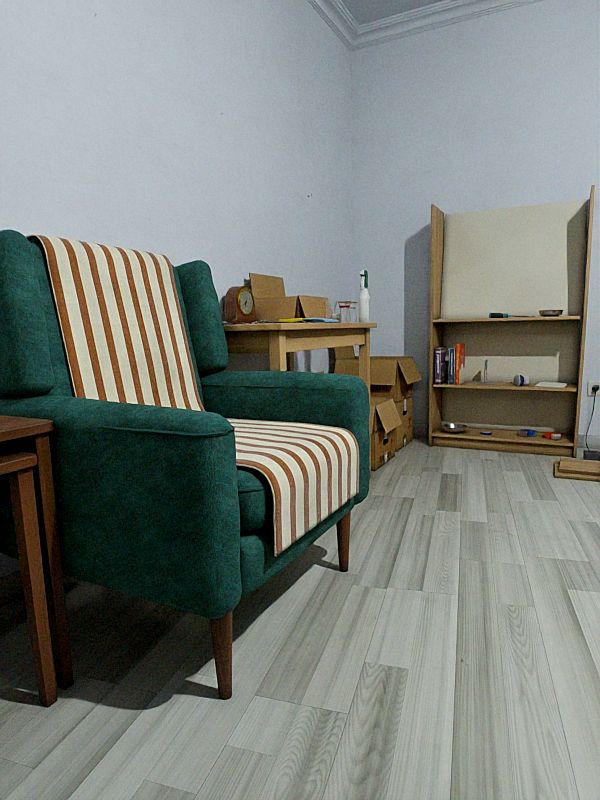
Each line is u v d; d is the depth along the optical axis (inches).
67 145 58.67
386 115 126.85
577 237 110.35
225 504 34.70
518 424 121.67
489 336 121.91
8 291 41.68
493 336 121.49
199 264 63.97
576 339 113.46
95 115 61.85
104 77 62.66
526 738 34.83
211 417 34.73
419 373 132.37
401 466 105.28
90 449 38.18
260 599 54.55
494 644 45.60
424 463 107.11
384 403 106.19
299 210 108.80
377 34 123.90
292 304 86.78
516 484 91.38
